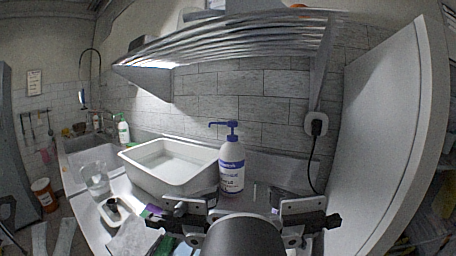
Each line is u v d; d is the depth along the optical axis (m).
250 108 0.584
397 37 0.099
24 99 0.540
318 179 0.518
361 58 0.240
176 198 0.119
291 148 0.545
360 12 0.320
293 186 0.547
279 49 0.416
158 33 0.722
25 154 0.565
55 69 0.906
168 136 0.791
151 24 0.737
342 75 0.415
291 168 0.539
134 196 0.449
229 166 0.470
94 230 0.246
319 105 0.469
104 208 0.331
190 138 0.748
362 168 0.220
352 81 0.314
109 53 1.058
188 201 0.116
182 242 0.301
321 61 0.291
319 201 0.110
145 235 0.271
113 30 0.987
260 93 0.555
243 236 0.066
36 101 0.720
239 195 0.508
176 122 0.770
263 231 0.072
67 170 0.477
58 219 0.672
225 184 0.492
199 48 0.401
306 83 0.477
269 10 0.195
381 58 0.155
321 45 0.274
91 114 1.539
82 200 0.337
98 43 1.210
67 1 0.675
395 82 0.125
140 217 0.318
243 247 0.057
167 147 0.732
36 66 0.623
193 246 0.088
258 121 0.581
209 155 0.621
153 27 0.733
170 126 0.797
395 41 0.106
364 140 0.231
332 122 0.463
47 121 0.903
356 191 0.222
